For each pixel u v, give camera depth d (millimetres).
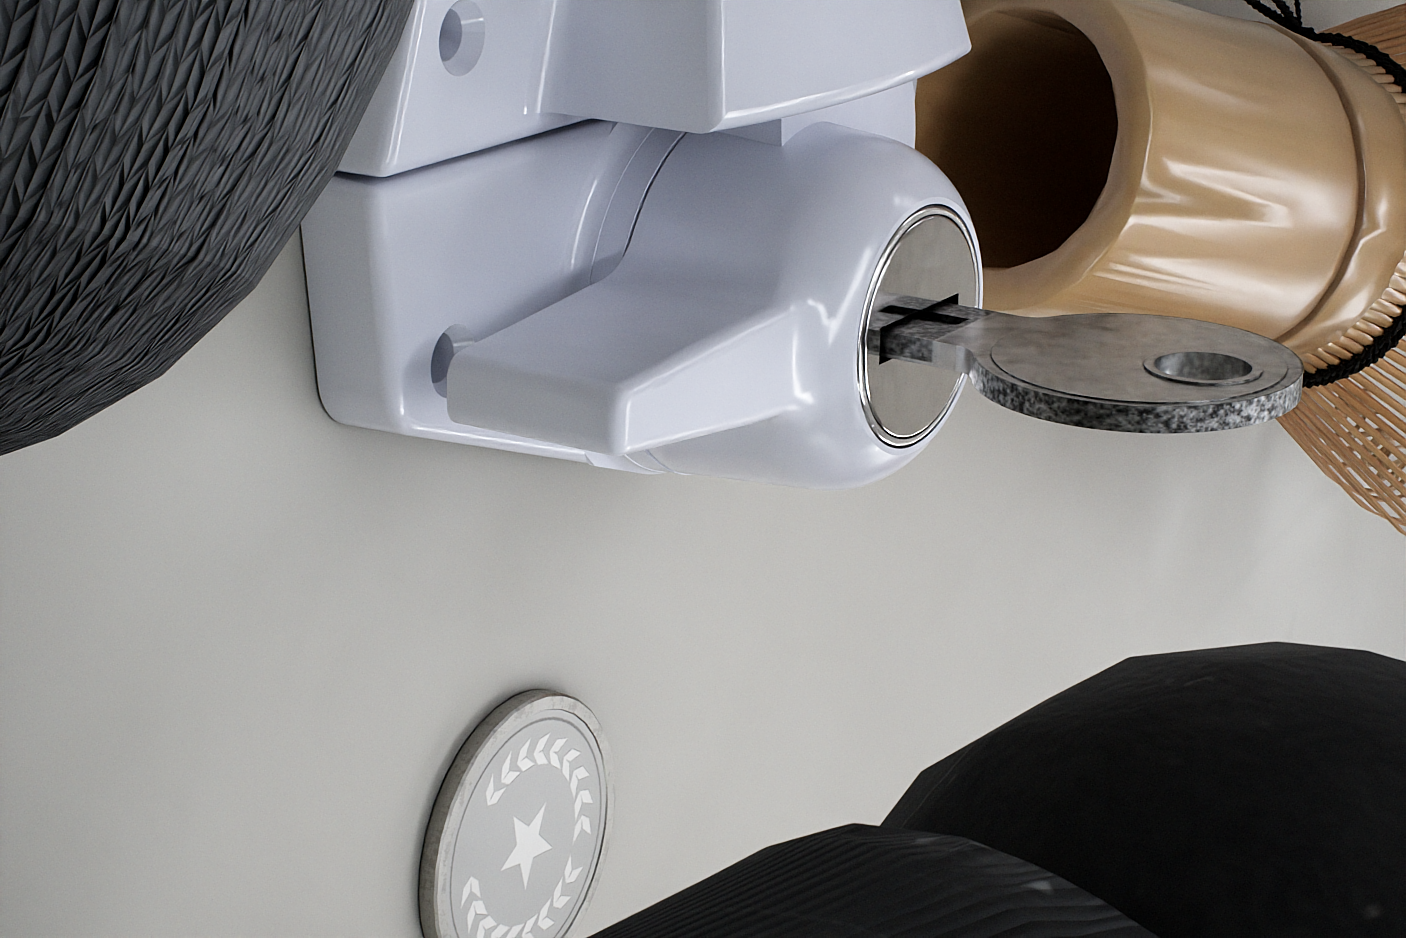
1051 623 366
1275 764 75
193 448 245
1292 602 420
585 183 268
